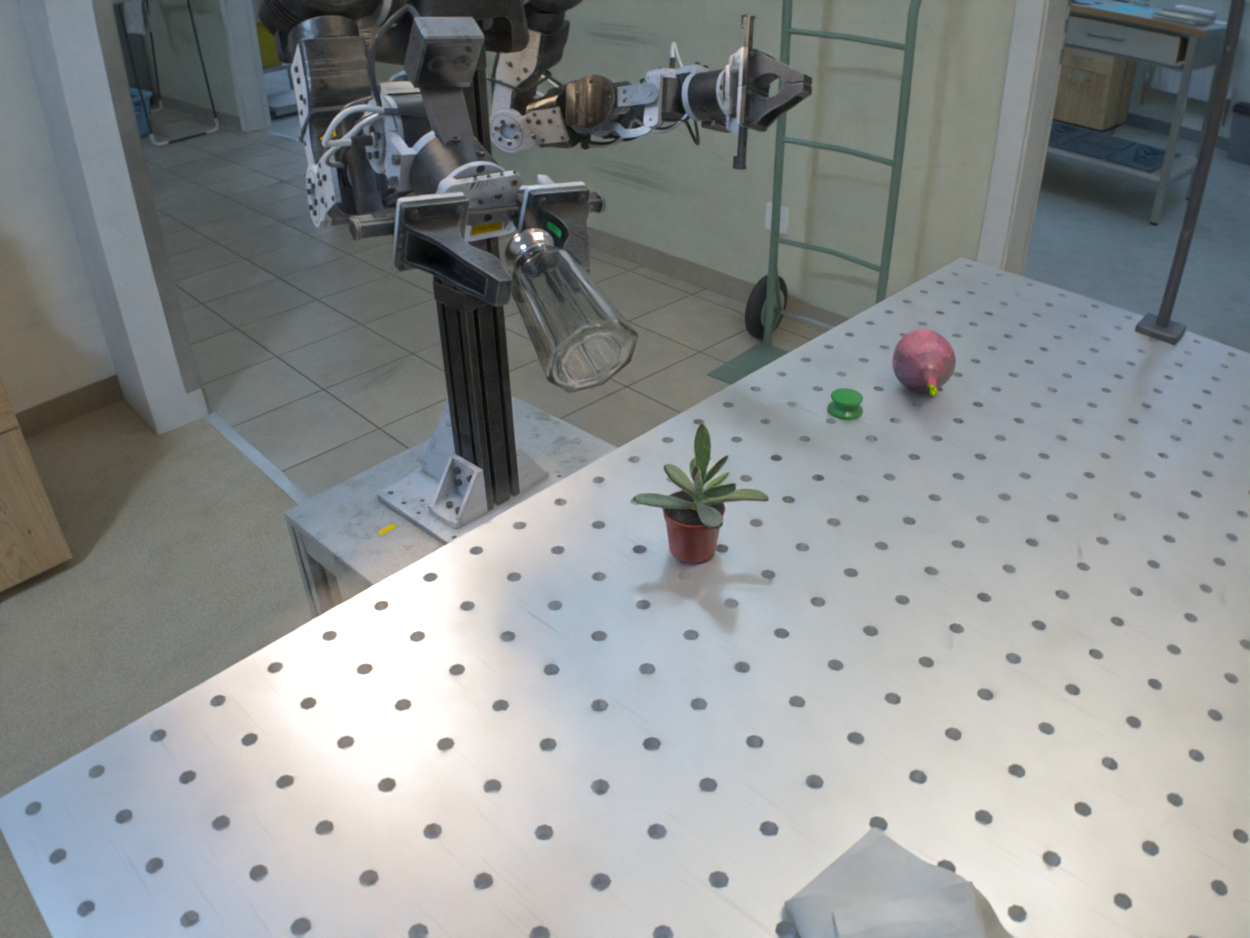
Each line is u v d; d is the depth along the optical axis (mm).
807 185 2661
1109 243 3608
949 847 562
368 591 775
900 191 2445
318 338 2847
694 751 634
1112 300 3102
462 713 663
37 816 573
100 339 2433
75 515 2074
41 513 1801
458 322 1126
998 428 988
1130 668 686
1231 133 4937
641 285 3160
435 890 543
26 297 2236
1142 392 1060
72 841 559
